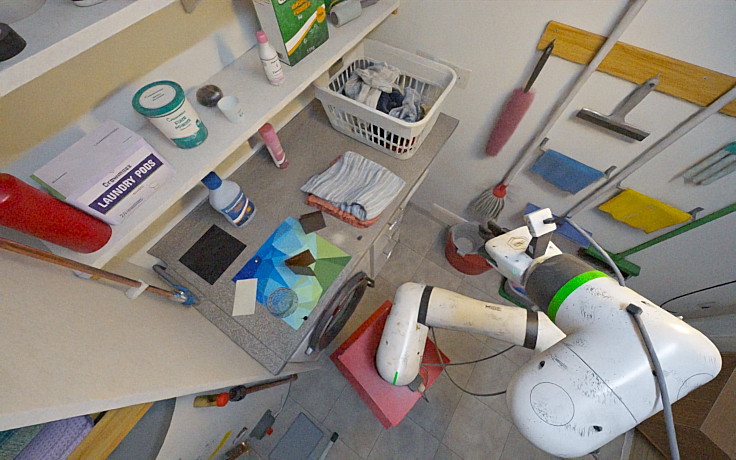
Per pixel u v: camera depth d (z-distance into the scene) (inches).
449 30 40.39
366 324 68.67
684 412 47.55
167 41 27.78
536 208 56.43
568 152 44.44
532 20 34.05
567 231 54.10
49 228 19.68
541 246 17.44
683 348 11.19
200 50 30.75
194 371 20.99
